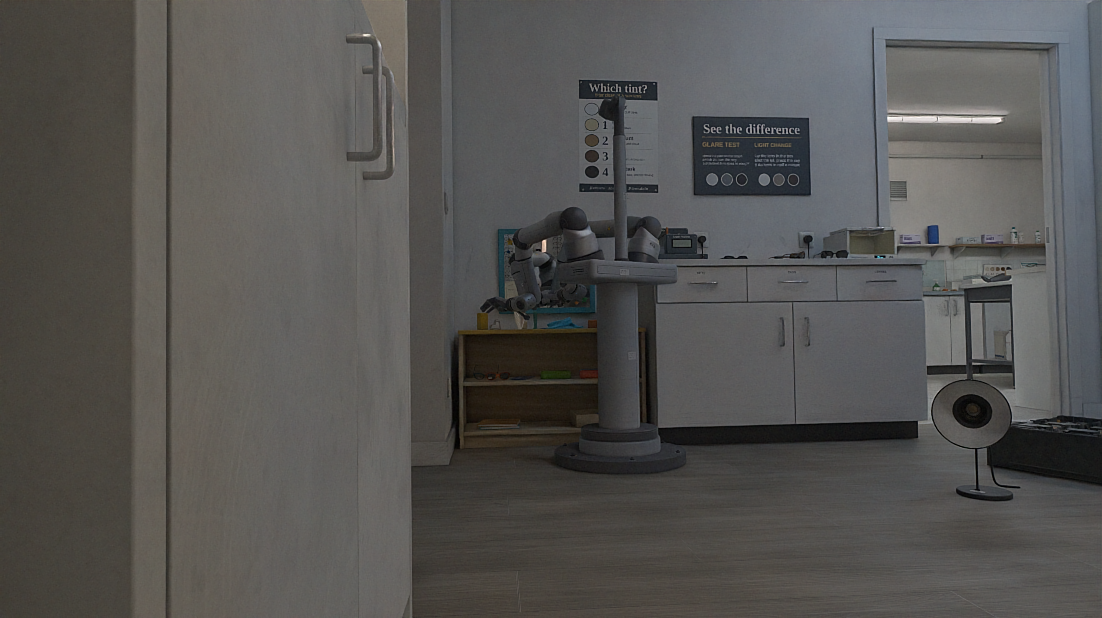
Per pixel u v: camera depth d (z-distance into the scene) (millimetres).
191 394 356
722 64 3709
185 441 348
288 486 518
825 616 1299
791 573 1527
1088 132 3882
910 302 3267
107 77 303
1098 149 3842
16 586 294
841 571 1535
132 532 299
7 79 300
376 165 921
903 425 3318
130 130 304
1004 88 6349
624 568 1575
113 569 298
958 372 7516
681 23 3696
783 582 1474
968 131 7752
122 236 302
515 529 1896
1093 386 3838
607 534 1837
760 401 3189
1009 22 3860
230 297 410
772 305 3208
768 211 3706
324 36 645
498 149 3590
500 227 3579
